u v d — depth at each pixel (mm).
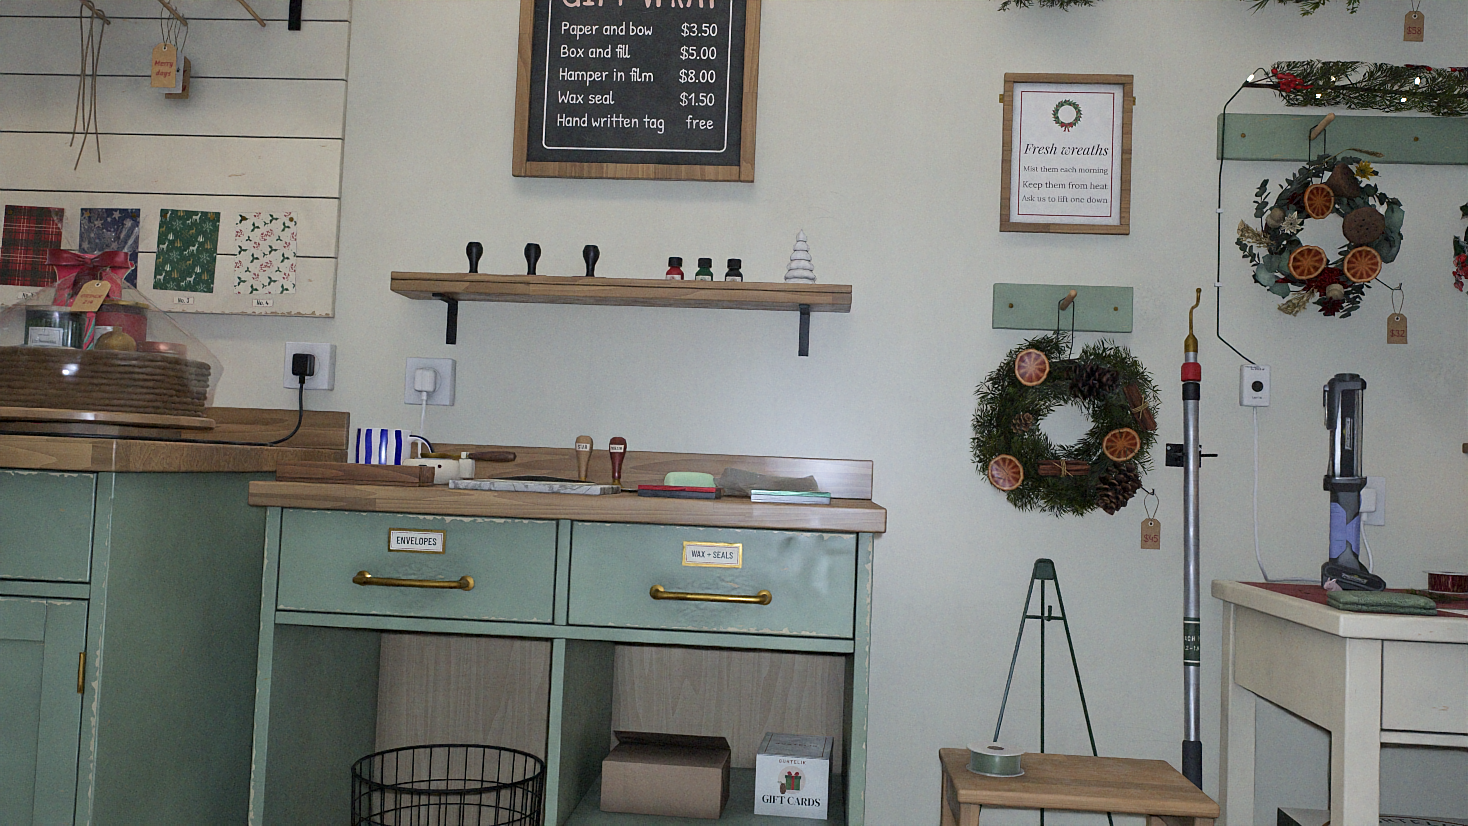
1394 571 2106
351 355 2258
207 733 1798
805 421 2192
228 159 2273
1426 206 2134
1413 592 1869
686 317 2217
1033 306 2156
